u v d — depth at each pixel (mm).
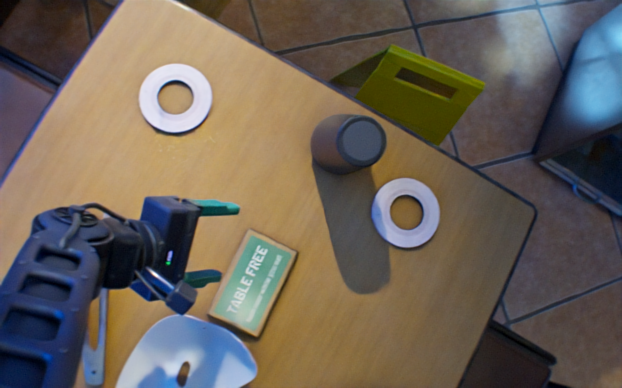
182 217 673
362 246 920
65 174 856
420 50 1796
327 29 1750
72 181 856
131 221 647
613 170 1747
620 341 1764
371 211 932
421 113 1275
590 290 1773
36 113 1104
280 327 878
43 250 515
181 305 620
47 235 533
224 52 931
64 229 555
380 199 931
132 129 885
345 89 1728
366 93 1264
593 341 1746
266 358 867
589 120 1494
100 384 817
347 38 1758
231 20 1701
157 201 672
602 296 1776
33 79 1120
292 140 928
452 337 923
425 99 1229
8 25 1578
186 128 894
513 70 1844
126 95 892
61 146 861
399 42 1785
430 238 942
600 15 1954
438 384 906
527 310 1721
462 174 970
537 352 1262
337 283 904
